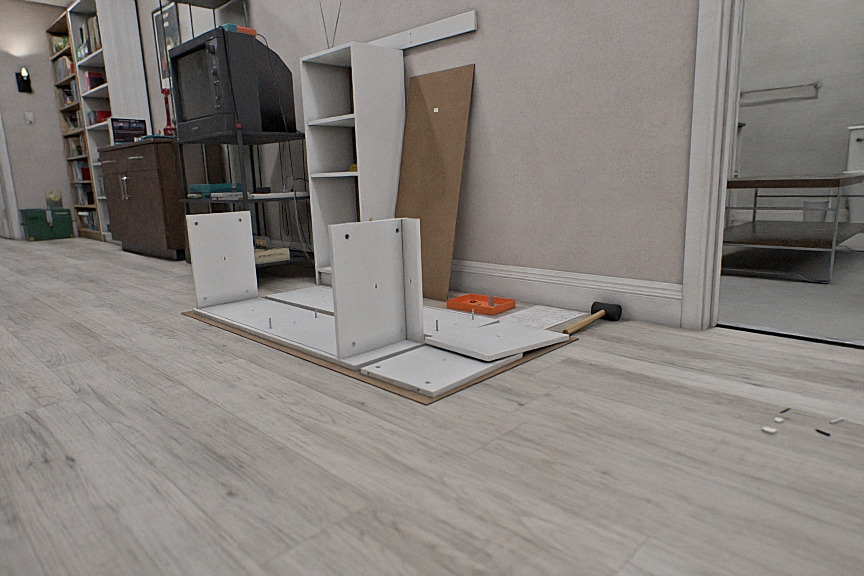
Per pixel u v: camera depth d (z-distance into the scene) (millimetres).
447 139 2304
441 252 2297
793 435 1056
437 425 1144
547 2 1959
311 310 2174
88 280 3078
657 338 1687
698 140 1665
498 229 2271
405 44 2450
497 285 2303
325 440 1094
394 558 749
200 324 2033
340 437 1105
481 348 1504
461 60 2268
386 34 2550
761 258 3093
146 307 2347
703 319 1754
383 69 2398
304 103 2575
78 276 3229
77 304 2453
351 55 2287
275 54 2743
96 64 4884
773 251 3332
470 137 2298
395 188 2522
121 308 2343
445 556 750
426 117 2398
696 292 1742
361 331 1558
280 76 2784
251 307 2192
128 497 918
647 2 1722
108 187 4341
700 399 1232
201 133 2738
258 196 2657
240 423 1184
